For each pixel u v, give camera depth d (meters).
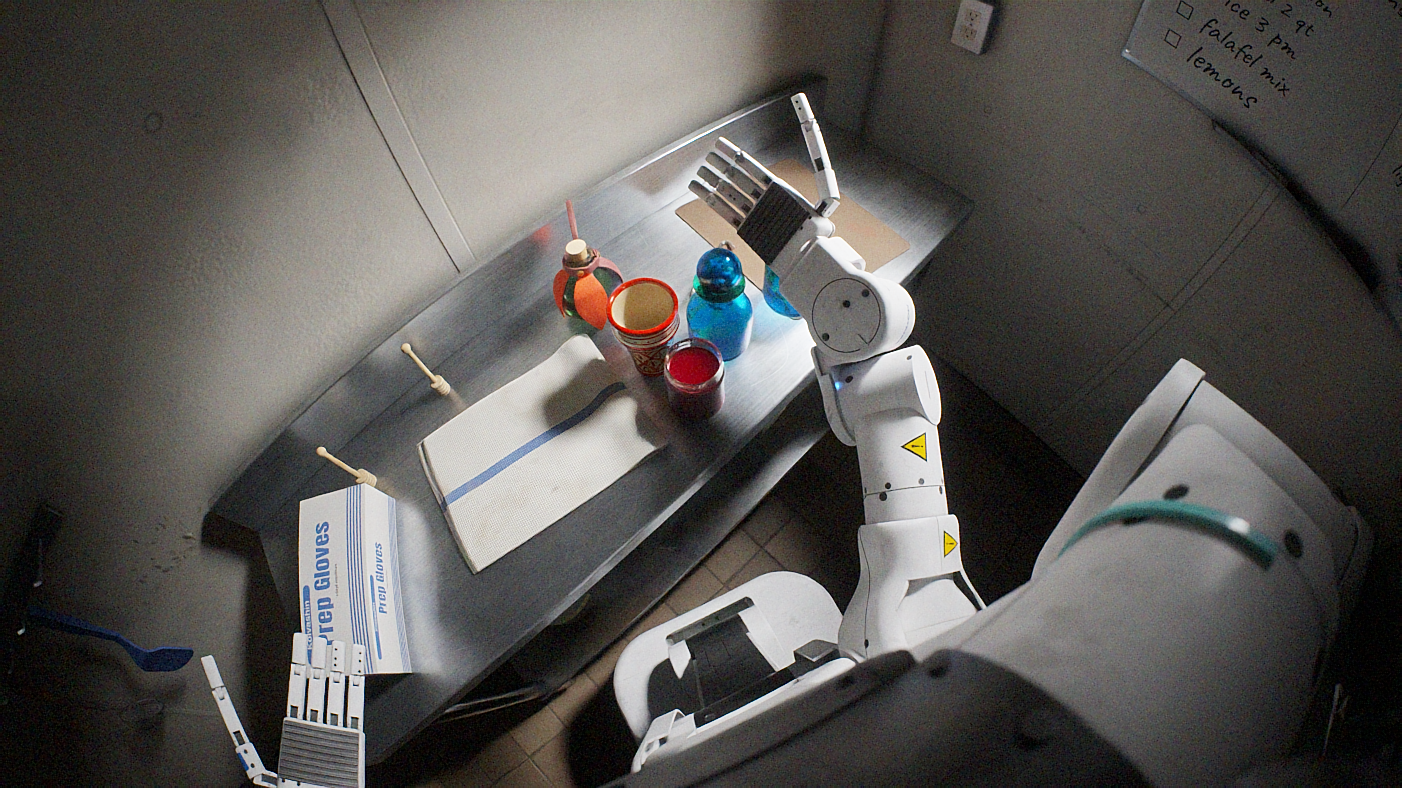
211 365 0.353
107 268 0.196
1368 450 0.342
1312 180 0.314
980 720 0.062
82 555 0.228
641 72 0.572
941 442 1.492
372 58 0.319
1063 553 0.121
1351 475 0.399
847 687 0.109
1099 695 0.055
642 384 0.591
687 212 0.748
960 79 0.832
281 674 0.698
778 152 0.838
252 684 0.626
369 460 0.543
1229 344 0.644
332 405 0.501
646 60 0.563
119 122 0.144
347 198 0.397
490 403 0.573
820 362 0.442
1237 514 0.065
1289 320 0.483
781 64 0.750
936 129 0.970
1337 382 0.404
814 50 0.780
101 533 0.259
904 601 0.341
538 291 0.675
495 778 0.994
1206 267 0.620
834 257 0.395
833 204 0.439
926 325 1.442
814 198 0.763
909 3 0.779
